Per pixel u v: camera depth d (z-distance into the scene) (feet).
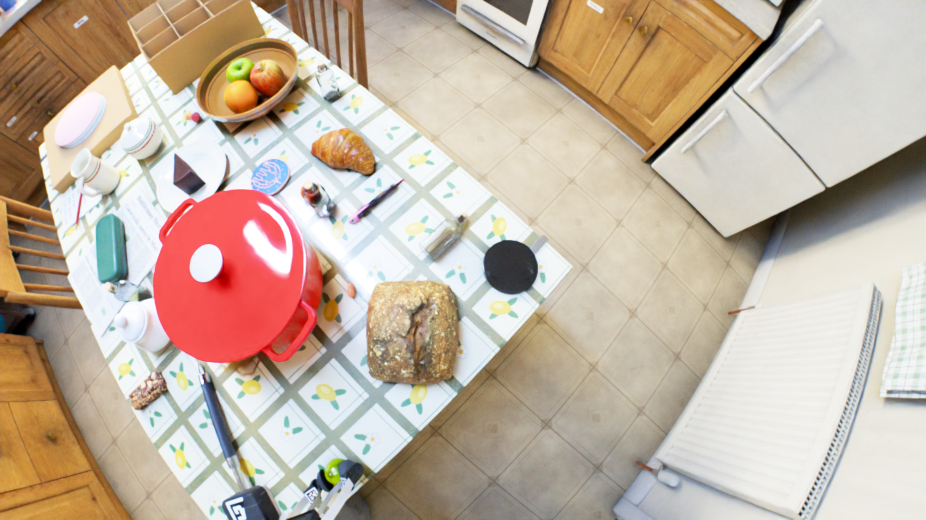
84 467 2.749
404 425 1.651
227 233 1.408
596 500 3.601
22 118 2.999
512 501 3.565
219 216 1.442
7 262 1.410
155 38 1.936
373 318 1.607
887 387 1.496
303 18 2.923
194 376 1.606
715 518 2.313
